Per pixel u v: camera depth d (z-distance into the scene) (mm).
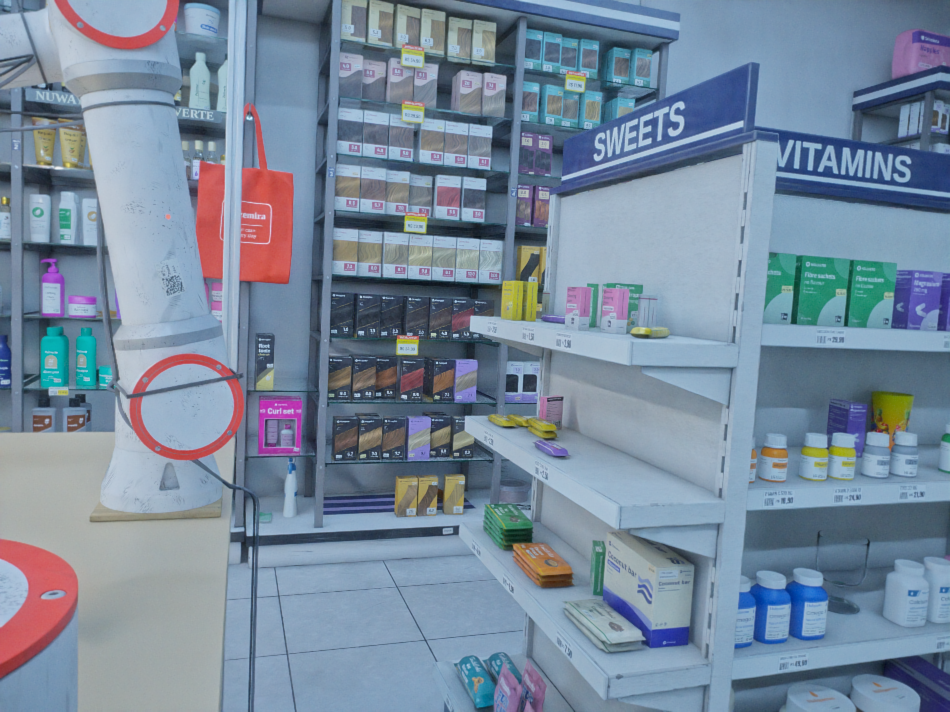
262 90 3014
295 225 3108
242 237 2622
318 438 2770
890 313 1337
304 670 2015
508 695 1445
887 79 4003
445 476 3051
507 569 1493
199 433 799
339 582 2623
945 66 3457
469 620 2375
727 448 1120
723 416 1131
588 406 1591
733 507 1126
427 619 2366
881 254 1621
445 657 2127
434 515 3030
